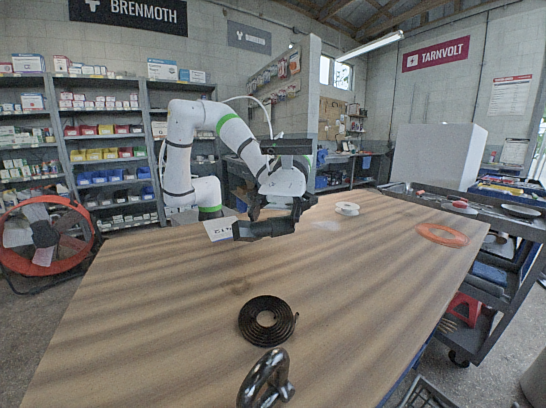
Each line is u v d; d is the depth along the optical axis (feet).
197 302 0.969
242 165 6.548
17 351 2.407
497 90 7.774
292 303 0.978
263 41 9.244
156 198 7.356
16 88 4.988
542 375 1.736
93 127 6.229
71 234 6.018
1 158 5.203
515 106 7.300
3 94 4.819
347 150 13.858
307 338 0.779
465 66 8.716
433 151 4.793
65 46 5.436
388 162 13.854
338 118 13.504
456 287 1.010
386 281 1.112
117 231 7.202
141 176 6.918
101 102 5.663
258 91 8.680
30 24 4.688
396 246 1.506
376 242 1.582
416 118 11.569
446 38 9.135
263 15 8.854
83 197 6.598
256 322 0.856
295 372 0.641
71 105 5.226
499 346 2.645
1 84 4.627
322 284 1.115
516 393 1.932
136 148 7.042
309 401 0.547
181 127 2.125
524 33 6.377
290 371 0.645
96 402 0.489
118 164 7.434
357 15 11.209
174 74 6.621
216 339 0.769
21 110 4.544
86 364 0.600
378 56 12.920
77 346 0.661
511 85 7.262
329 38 11.338
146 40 6.739
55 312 3.326
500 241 5.270
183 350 0.710
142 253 1.396
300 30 10.155
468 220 1.968
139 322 0.819
